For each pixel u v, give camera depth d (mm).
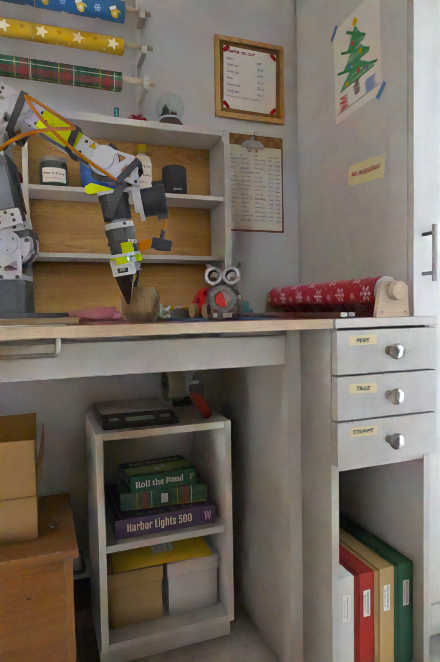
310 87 1577
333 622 1006
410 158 1168
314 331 1033
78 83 1310
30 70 1256
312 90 1566
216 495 1376
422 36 1154
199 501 1329
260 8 1607
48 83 1390
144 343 909
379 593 1079
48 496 1358
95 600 1331
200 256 1433
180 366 935
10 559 1014
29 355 793
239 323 885
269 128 1635
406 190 1181
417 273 1175
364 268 1344
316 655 1070
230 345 969
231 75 1570
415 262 1171
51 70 1271
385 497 1199
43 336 769
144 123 1350
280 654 1240
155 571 1298
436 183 1192
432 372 1047
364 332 982
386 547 1174
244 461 1424
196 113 1545
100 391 1473
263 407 1288
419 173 1165
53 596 1058
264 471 1295
